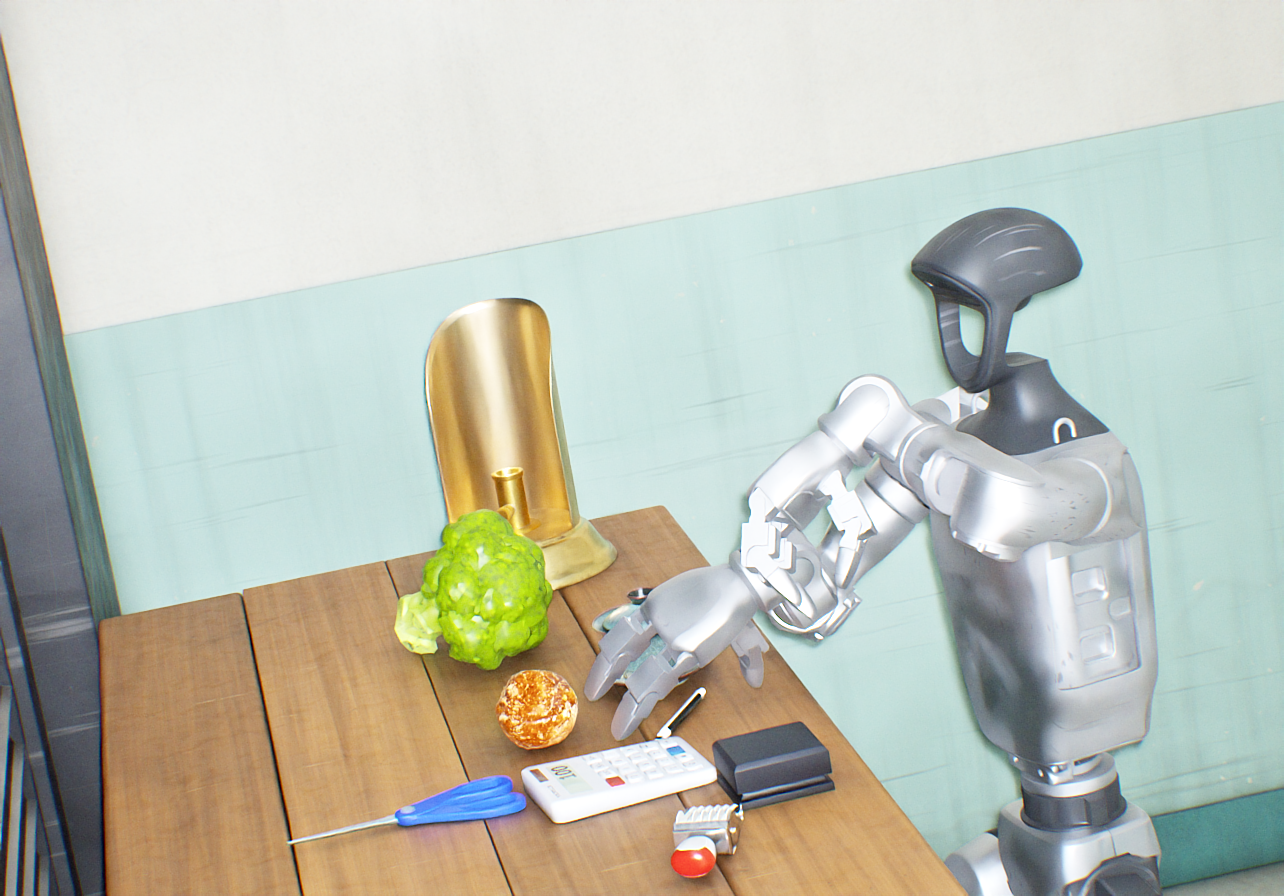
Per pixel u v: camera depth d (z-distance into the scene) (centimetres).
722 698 271.2
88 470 388.8
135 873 252.7
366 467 403.4
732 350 408.8
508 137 397.3
